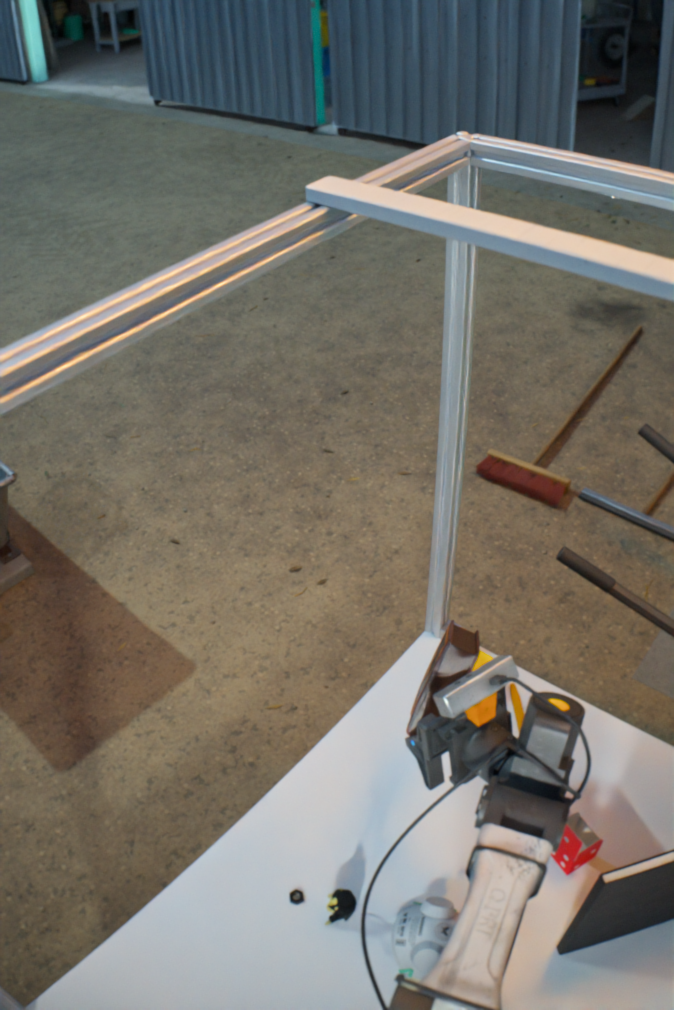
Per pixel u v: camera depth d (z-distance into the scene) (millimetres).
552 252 584
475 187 925
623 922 776
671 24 4258
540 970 793
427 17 5471
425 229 661
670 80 4427
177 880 952
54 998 802
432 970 478
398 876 936
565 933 786
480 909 525
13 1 9164
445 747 775
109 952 860
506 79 5239
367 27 5857
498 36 5132
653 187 752
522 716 1137
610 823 959
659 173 760
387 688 1219
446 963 481
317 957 845
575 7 4669
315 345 3621
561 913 856
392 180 788
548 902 873
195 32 7084
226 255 651
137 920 901
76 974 832
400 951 822
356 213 707
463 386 1064
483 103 5447
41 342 555
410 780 1067
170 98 7715
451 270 977
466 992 456
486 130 5522
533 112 5172
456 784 721
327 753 1122
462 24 5298
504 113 5361
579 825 941
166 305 619
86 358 566
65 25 12584
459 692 733
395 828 1001
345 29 5998
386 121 6102
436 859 952
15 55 9523
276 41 6461
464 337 1011
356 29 5954
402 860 956
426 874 934
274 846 992
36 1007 790
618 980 762
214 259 646
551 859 927
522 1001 761
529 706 698
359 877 940
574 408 2992
